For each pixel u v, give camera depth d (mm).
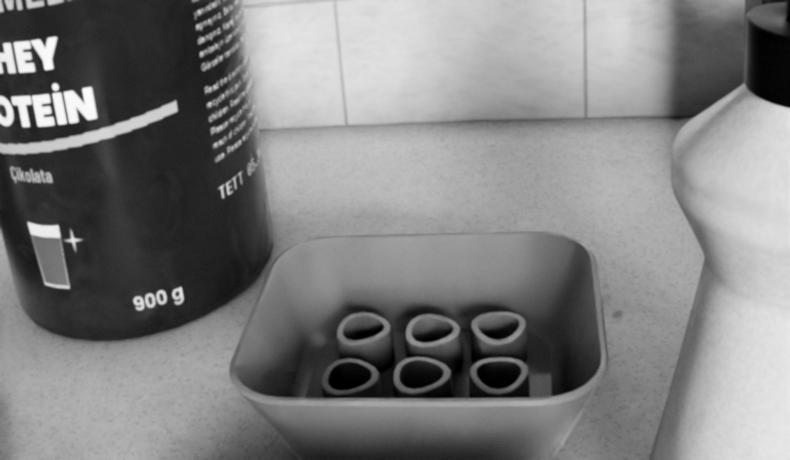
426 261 390
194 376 393
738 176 214
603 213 479
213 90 403
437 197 510
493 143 563
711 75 559
